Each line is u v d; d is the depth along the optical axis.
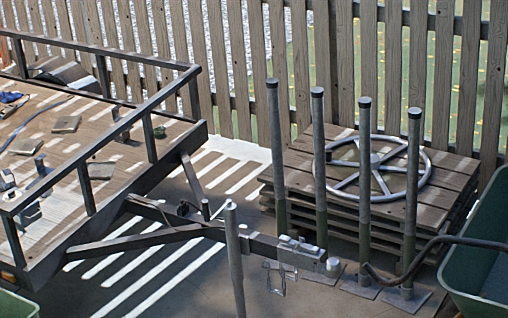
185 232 3.396
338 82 4.186
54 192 3.628
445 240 1.415
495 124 3.830
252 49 4.366
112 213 3.551
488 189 3.245
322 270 3.201
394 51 3.921
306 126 4.442
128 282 3.852
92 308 3.712
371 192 3.738
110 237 4.157
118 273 3.912
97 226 3.478
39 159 3.715
